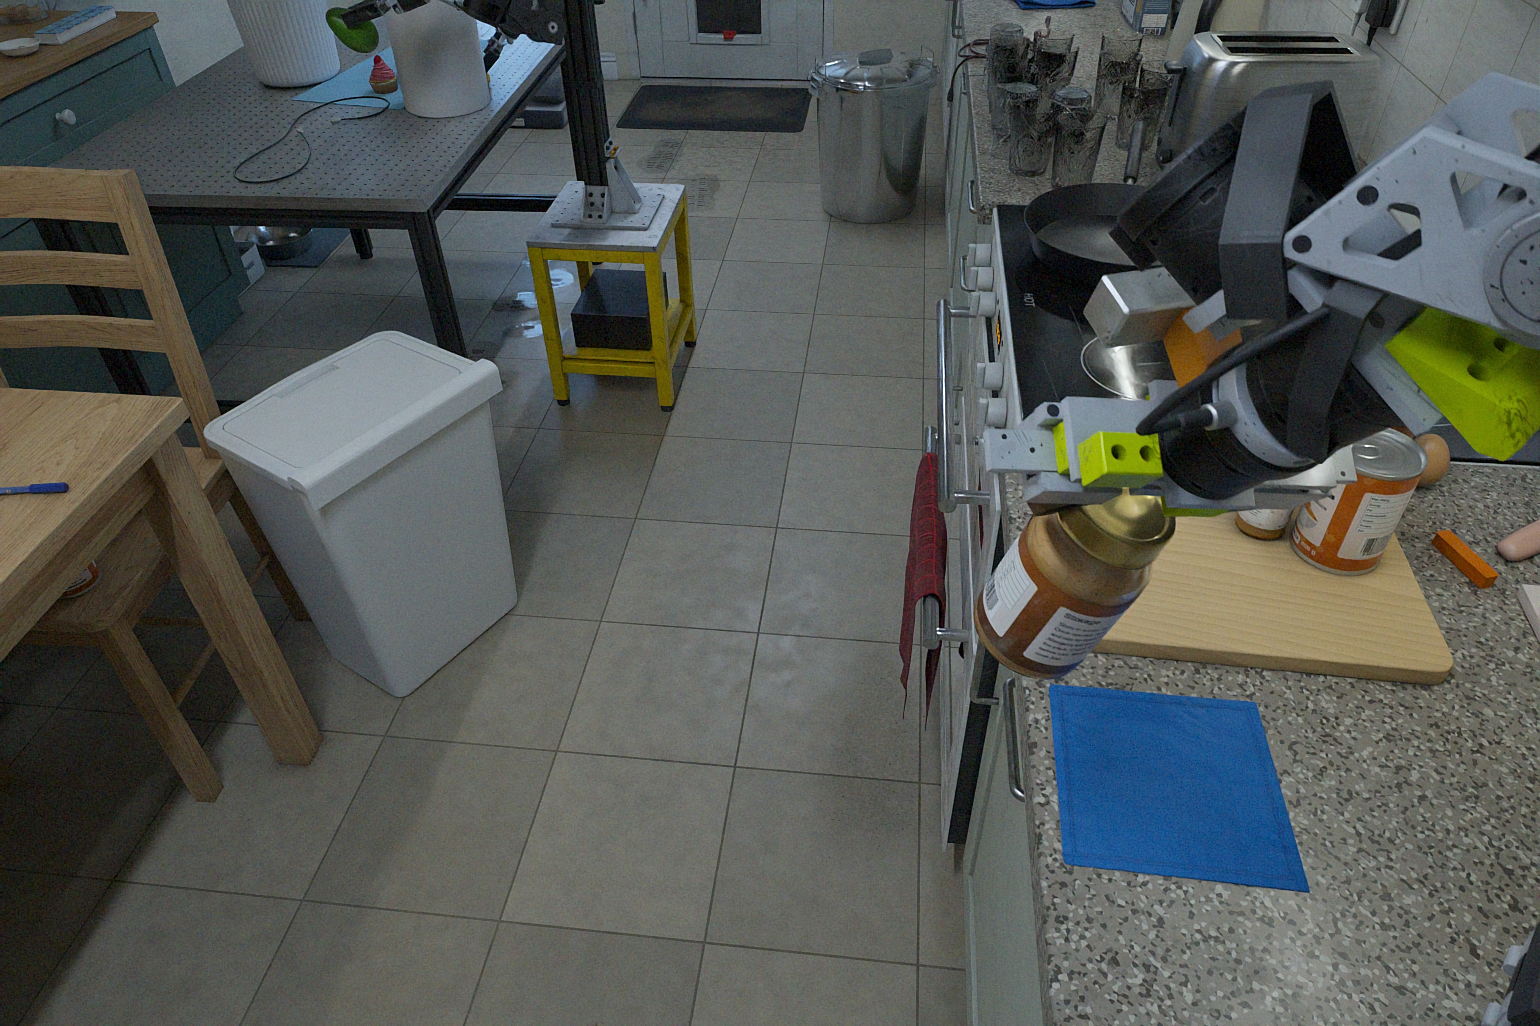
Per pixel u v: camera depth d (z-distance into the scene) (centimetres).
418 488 177.8
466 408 178.7
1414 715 79.3
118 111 252.5
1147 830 71.9
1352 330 35.2
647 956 158.1
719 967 156.6
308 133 225.3
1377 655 81.7
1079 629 58.5
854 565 224.8
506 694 198.5
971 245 152.9
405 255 345.1
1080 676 82.9
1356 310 34.9
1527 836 71.2
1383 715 79.4
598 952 158.7
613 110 451.4
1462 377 35.4
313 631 212.2
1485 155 30.9
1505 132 36.0
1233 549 91.5
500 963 157.7
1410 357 36.2
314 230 360.7
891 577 221.7
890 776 182.6
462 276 332.8
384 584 180.0
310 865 171.0
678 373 285.9
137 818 178.5
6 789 183.6
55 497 127.0
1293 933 66.1
